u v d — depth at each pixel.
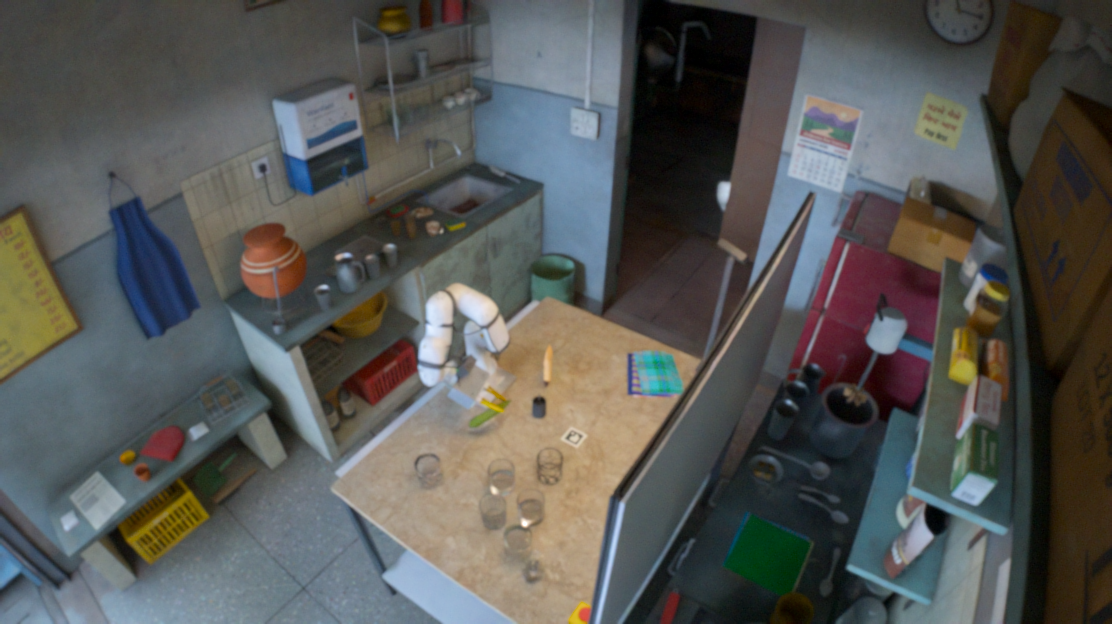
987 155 1.969
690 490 1.529
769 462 1.864
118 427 2.222
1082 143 0.443
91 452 2.120
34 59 1.413
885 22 1.961
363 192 3.056
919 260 1.880
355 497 1.719
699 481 1.650
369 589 2.291
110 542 2.198
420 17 2.730
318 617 2.161
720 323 3.796
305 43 2.380
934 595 1.028
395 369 3.287
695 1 2.389
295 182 2.577
